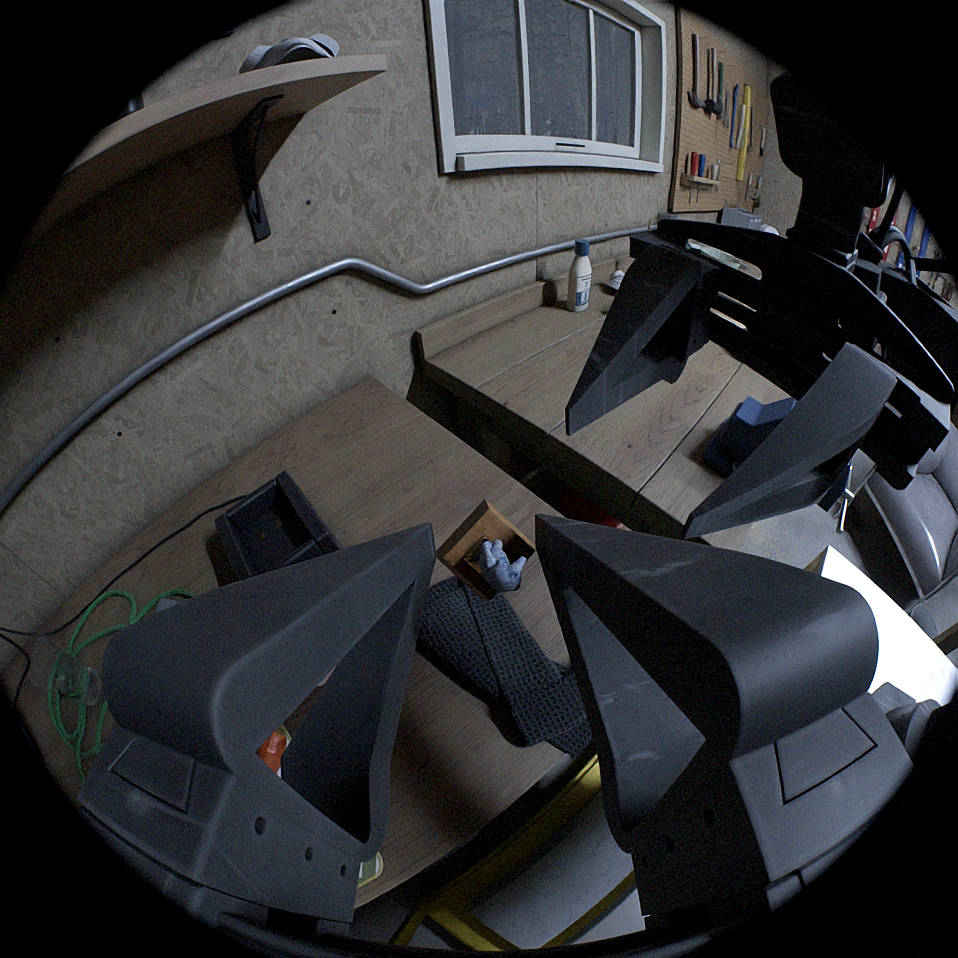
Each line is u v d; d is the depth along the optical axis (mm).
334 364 621
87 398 325
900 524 951
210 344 441
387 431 581
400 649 69
